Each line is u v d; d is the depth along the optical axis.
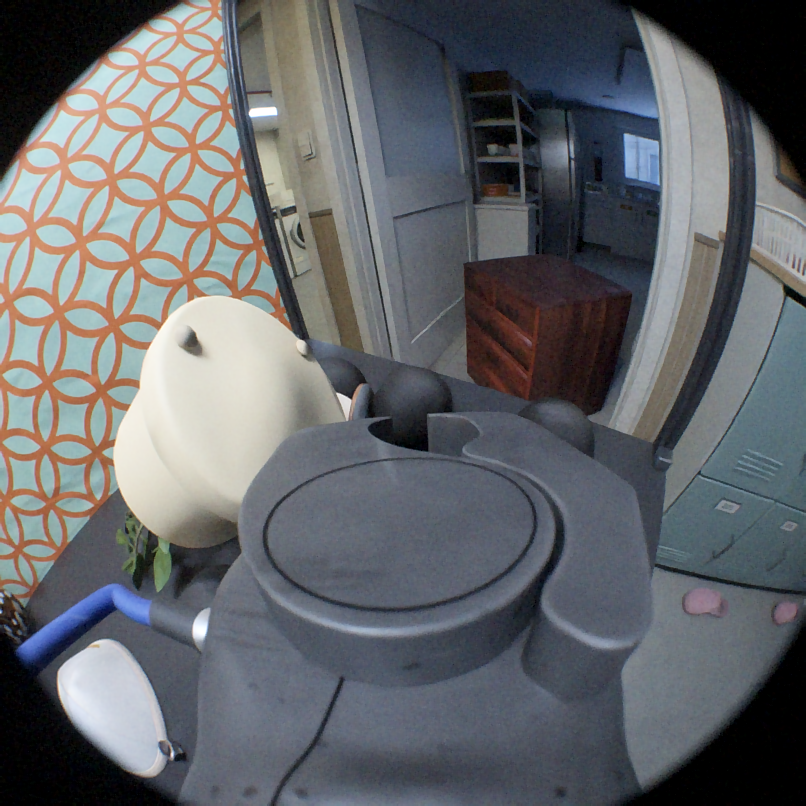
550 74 1.544
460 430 0.094
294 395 0.179
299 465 0.058
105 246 0.220
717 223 0.348
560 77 1.558
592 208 3.164
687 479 0.471
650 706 0.339
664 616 0.556
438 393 0.287
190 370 0.116
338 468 0.056
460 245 1.661
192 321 0.128
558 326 0.898
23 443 0.168
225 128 0.271
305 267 3.854
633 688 0.420
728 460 0.365
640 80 0.944
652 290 0.598
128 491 0.133
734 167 0.065
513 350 1.075
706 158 0.261
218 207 0.333
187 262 0.332
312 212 1.003
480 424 0.078
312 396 0.197
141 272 0.279
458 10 0.662
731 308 0.130
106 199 0.190
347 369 0.330
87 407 0.260
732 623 0.382
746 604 0.393
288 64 0.555
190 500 0.123
